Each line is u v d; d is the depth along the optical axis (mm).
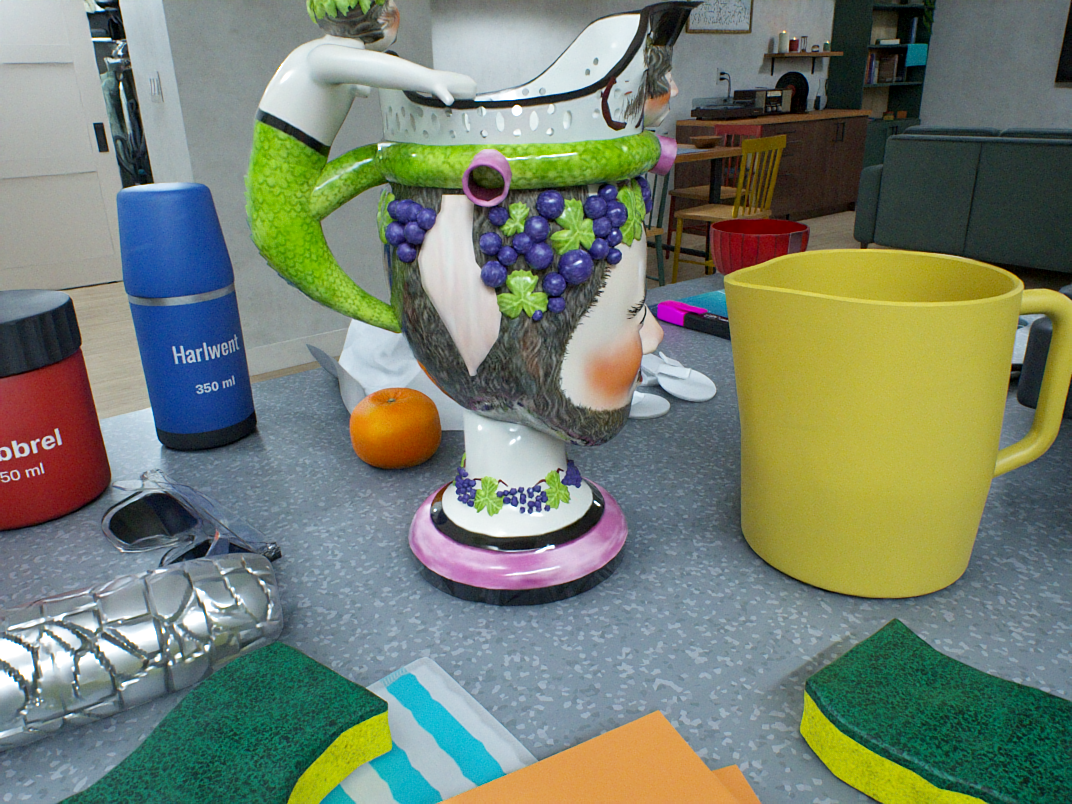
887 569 388
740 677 350
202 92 3085
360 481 532
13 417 462
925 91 7948
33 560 454
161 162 3453
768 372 389
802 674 351
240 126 3201
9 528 481
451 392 389
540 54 5278
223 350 568
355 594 415
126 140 6968
